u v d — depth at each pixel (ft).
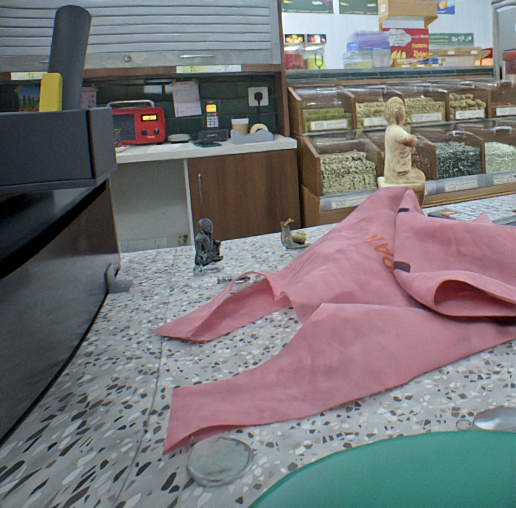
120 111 5.794
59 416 0.846
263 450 0.716
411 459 0.657
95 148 1.063
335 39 16.377
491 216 1.883
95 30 5.370
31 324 0.826
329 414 0.818
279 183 5.780
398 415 0.812
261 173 5.690
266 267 1.597
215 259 1.661
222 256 1.683
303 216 6.114
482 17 18.803
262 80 6.838
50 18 5.161
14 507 0.726
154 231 6.249
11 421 0.826
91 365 0.970
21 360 0.811
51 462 0.765
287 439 0.744
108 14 5.426
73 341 1.002
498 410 0.783
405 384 0.913
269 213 5.742
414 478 0.632
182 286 1.437
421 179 1.916
